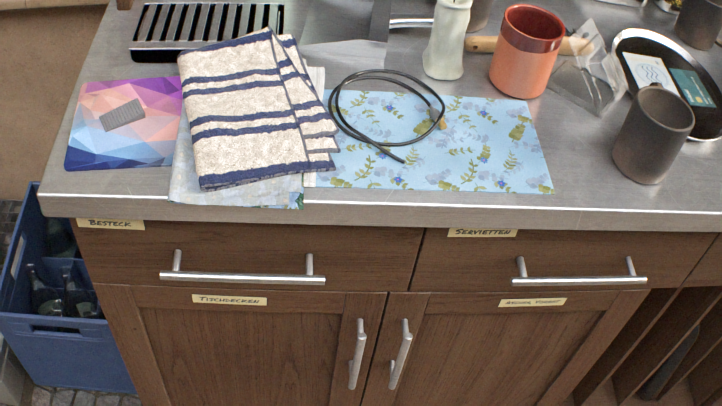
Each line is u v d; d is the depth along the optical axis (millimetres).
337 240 810
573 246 847
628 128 772
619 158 800
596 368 1350
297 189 727
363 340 915
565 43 932
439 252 839
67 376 1396
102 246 797
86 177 713
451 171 772
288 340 1004
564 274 896
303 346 1020
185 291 880
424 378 1130
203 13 885
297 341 1007
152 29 891
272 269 849
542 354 1093
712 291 1108
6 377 1341
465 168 778
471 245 832
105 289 870
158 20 867
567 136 837
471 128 823
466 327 1002
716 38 1024
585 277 841
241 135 737
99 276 846
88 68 832
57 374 1389
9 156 1500
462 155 791
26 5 1133
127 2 913
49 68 1312
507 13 824
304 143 748
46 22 1221
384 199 737
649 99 787
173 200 697
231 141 727
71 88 1361
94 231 774
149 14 875
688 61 992
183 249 809
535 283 832
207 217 734
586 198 771
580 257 867
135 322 938
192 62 799
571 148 824
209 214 730
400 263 852
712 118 902
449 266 864
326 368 1081
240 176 716
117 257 816
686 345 1227
